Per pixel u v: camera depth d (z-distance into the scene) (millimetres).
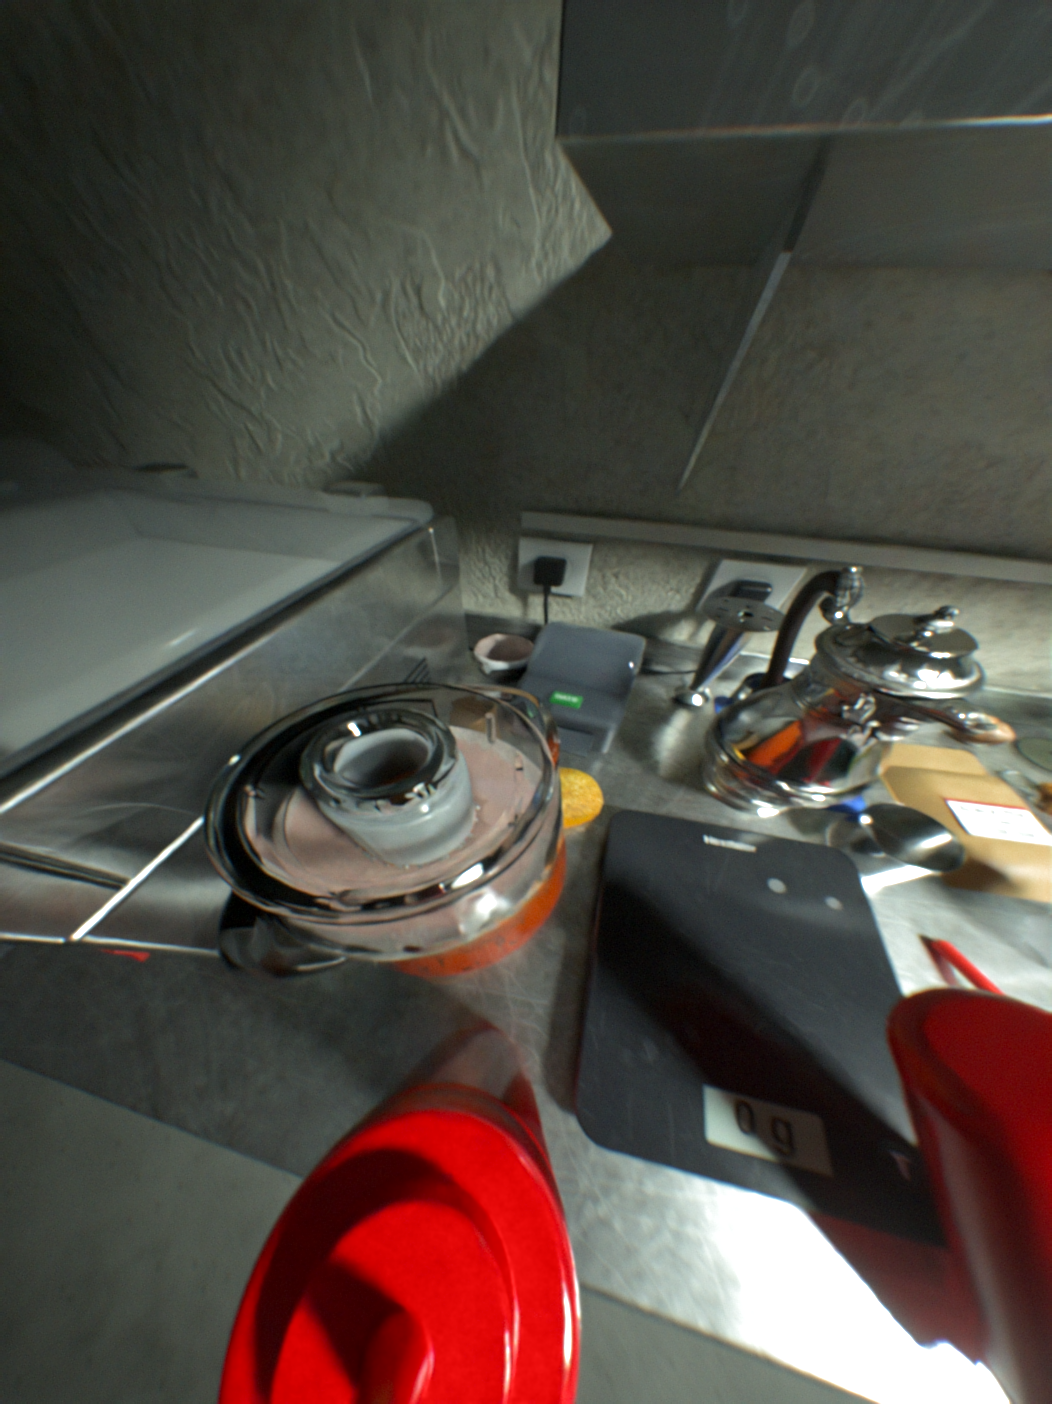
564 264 288
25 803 135
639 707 508
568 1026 263
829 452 341
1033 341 267
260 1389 72
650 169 136
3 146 306
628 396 342
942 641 228
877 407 311
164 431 469
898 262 240
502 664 477
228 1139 221
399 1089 124
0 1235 634
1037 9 92
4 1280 604
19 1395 539
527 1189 90
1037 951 307
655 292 289
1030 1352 134
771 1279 193
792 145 118
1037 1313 126
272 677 222
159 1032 255
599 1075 230
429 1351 70
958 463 327
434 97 245
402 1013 266
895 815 366
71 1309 588
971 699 492
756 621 390
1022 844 351
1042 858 342
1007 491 334
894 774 426
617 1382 559
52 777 141
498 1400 67
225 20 240
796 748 295
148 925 193
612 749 452
